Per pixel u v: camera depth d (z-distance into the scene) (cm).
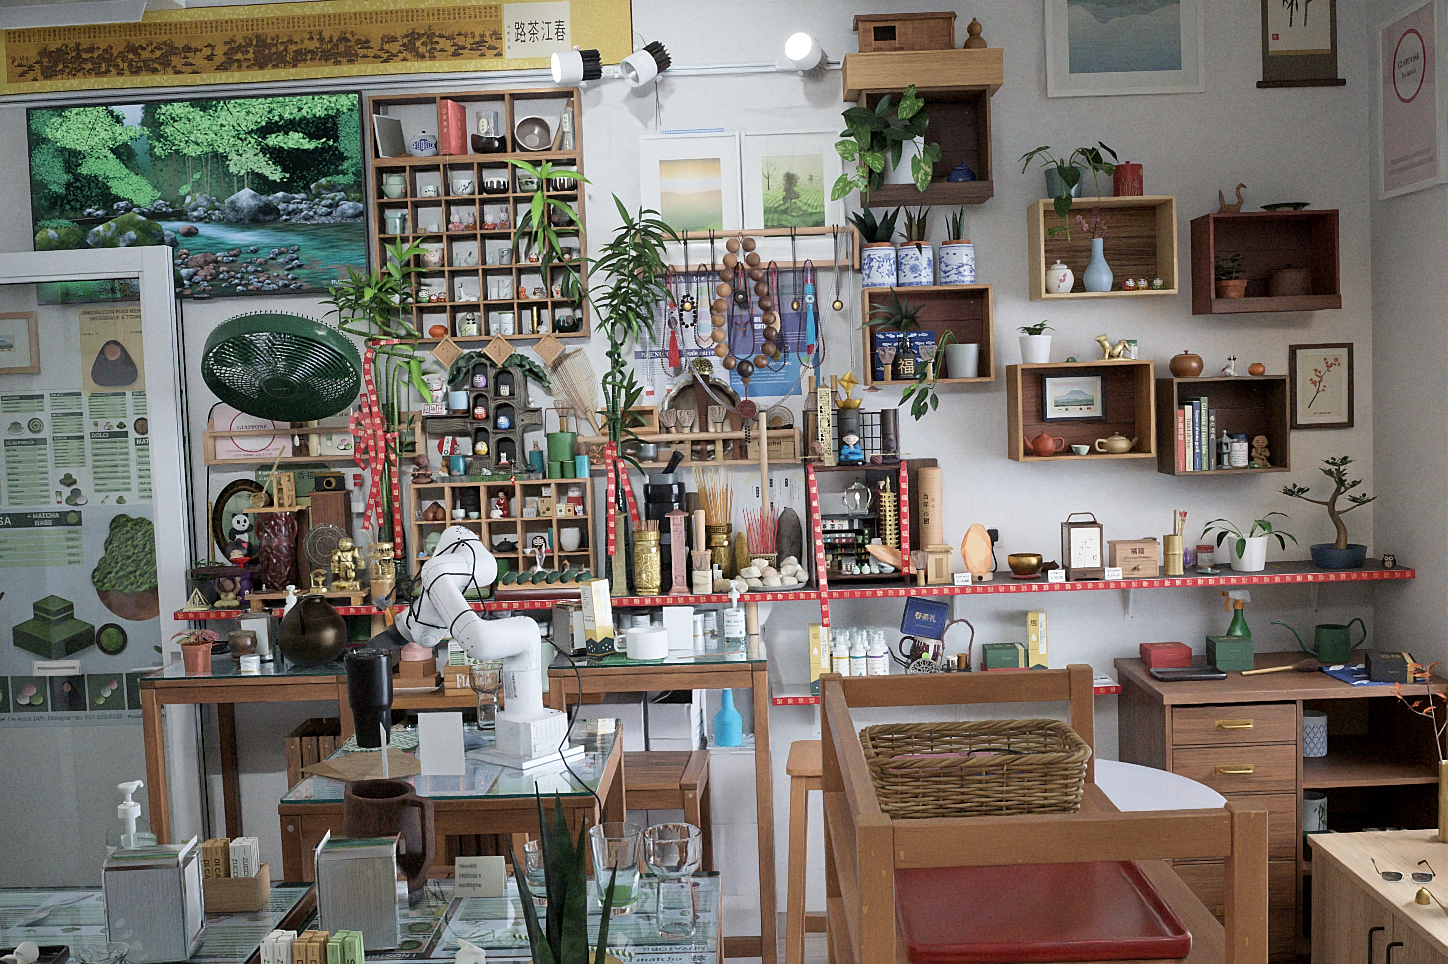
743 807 438.9
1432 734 418.2
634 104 454.4
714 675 402.3
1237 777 411.5
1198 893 414.1
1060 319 456.7
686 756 424.7
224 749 465.4
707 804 428.4
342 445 459.5
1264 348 456.2
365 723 312.8
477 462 452.9
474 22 453.0
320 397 426.0
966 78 432.5
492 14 452.8
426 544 455.5
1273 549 460.6
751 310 458.2
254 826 472.8
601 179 456.2
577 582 437.5
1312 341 455.8
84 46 455.6
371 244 458.9
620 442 445.0
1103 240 454.0
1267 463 447.1
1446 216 402.8
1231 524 460.3
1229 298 435.5
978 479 460.7
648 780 399.9
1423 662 427.0
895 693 172.0
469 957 189.8
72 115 451.5
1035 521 461.3
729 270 443.0
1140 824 113.8
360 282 446.8
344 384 436.5
